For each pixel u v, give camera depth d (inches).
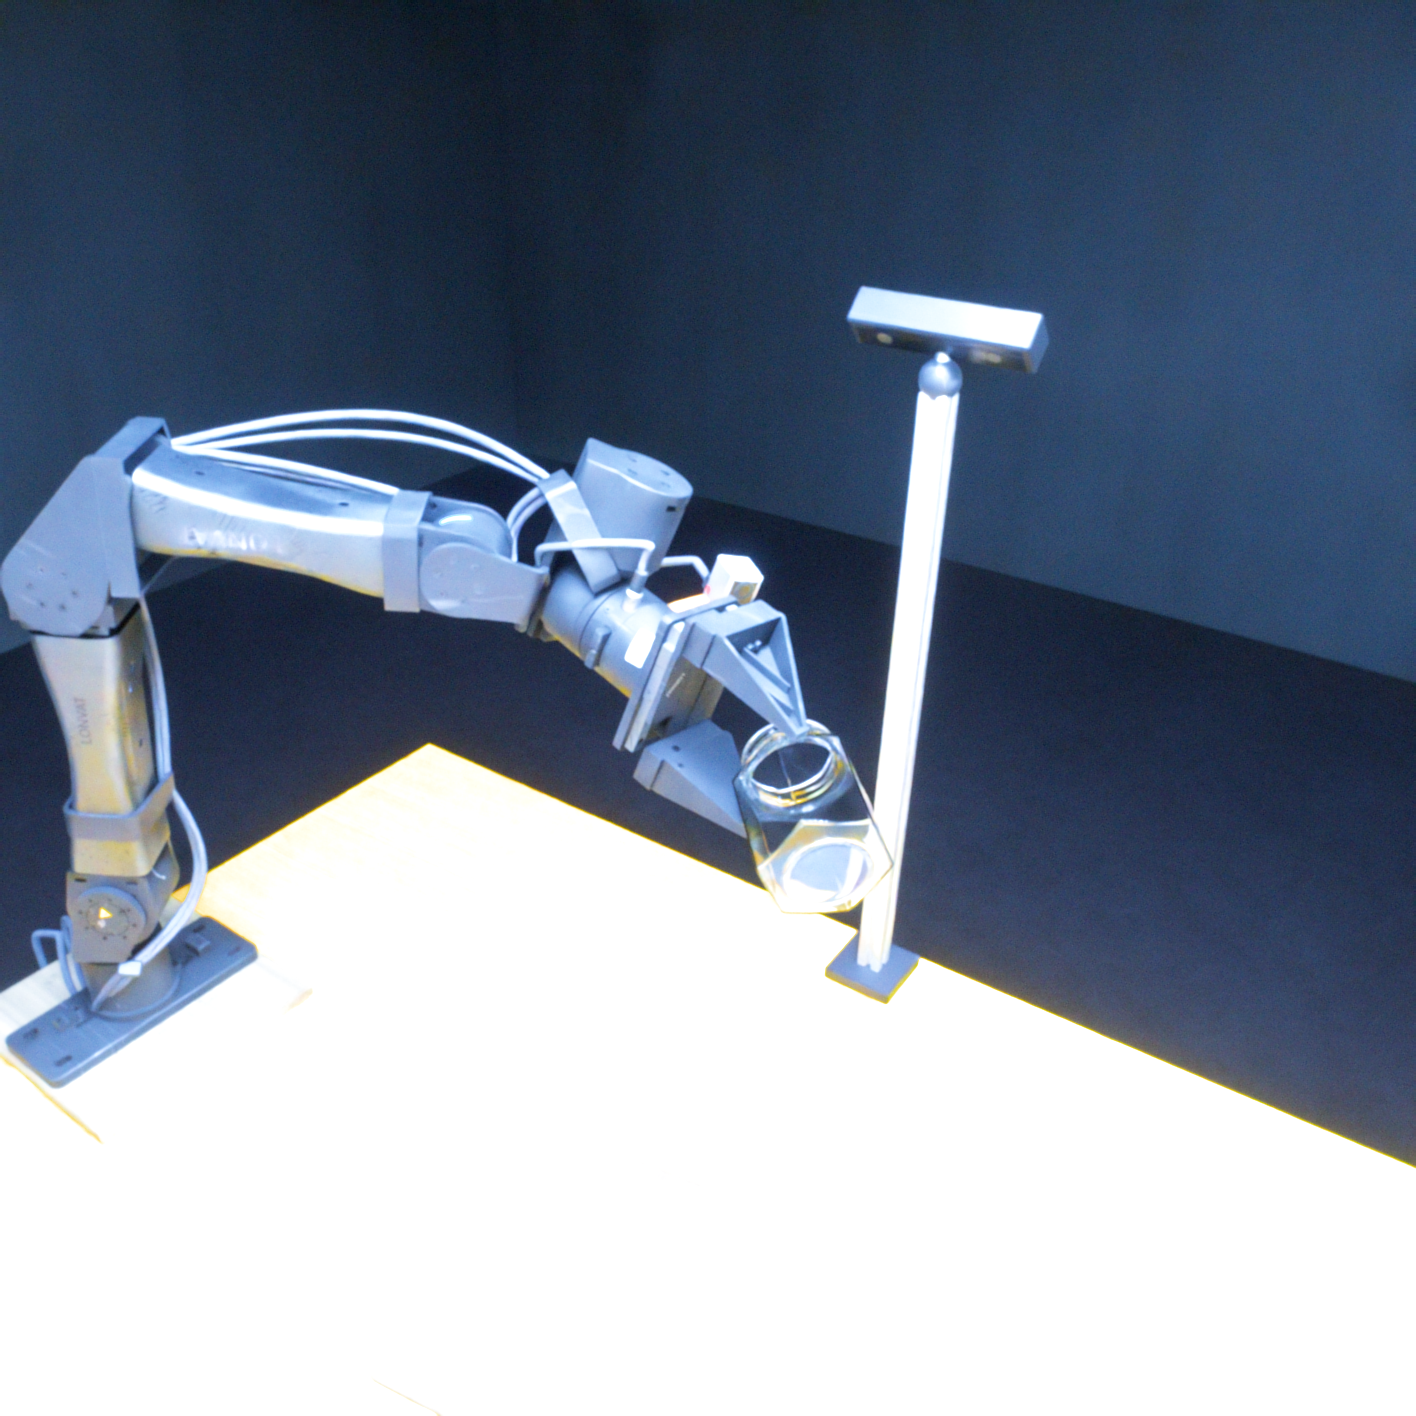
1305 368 118.50
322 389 148.64
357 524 29.25
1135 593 138.21
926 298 29.85
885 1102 35.67
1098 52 116.91
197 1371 27.85
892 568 147.49
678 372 160.70
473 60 152.35
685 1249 31.08
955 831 100.57
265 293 137.58
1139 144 118.42
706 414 161.00
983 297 133.84
